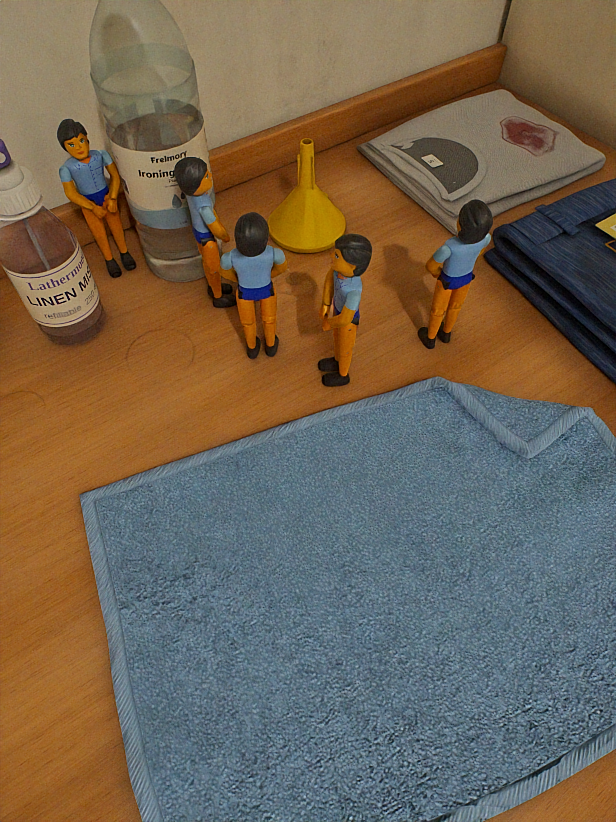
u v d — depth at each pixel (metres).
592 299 0.491
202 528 0.426
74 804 0.335
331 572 0.408
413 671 0.371
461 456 0.460
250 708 0.359
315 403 0.494
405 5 0.664
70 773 0.344
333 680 0.368
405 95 0.717
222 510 0.434
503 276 0.582
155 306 0.558
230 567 0.410
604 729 0.351
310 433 0.470
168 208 0.502
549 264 0.520
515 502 0.437
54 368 0.515
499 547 0.416
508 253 0.562
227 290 0.563
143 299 0.563
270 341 0.507
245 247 0.407
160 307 0.557
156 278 0.580
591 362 0.520
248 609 0.392
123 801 0.336
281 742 0.349
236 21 0.565
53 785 0.341
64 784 0.341
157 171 0.472
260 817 0.328
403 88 0.707
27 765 0.346
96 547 0.416
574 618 0.390
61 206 0.573
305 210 0.581
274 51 0.610
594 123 0.715
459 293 0.479
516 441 0.458
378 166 0.681
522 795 0.332
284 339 0.535
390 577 0.406
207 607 0.393
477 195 0.625
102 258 0.596
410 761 0.344
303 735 0.351
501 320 0.548
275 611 0.392
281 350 0.527
